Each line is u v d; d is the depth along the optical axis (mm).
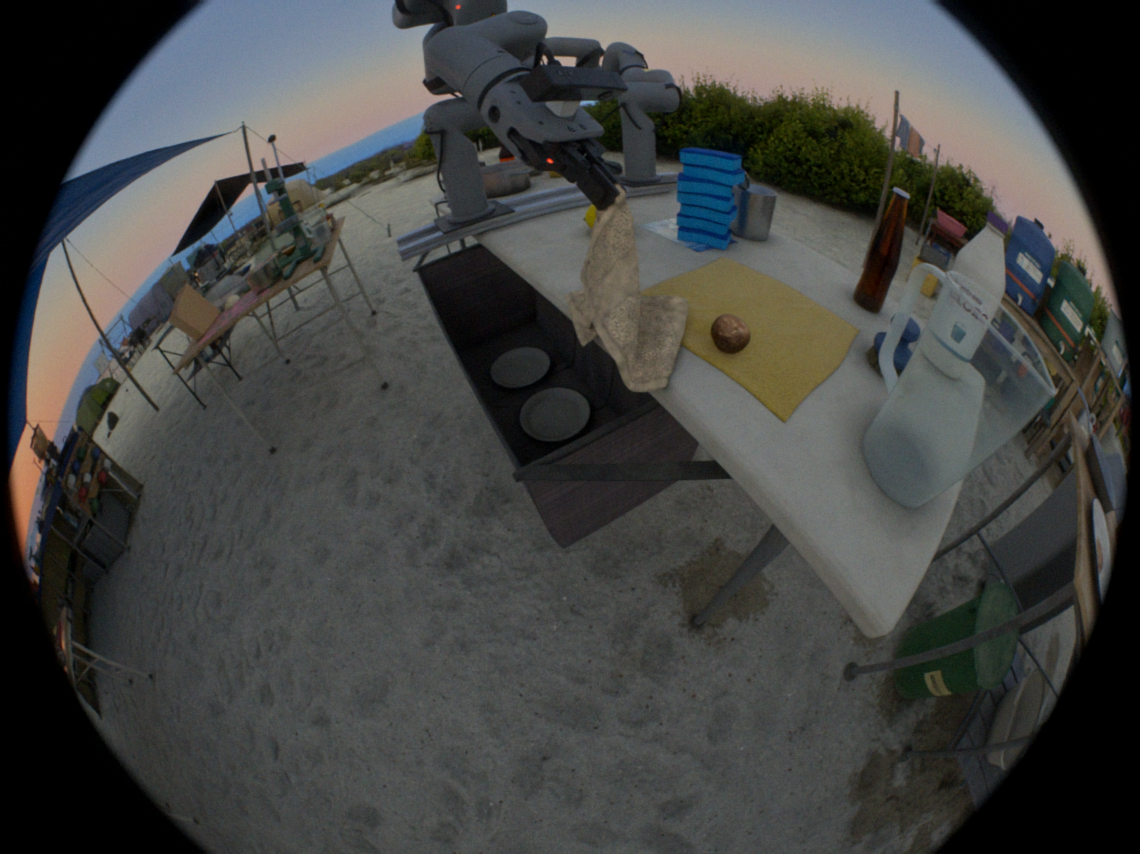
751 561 442
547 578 948
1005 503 378
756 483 286
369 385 1597
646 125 707
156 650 581
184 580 898
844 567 215
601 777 566
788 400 328
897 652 576
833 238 2459
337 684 728
